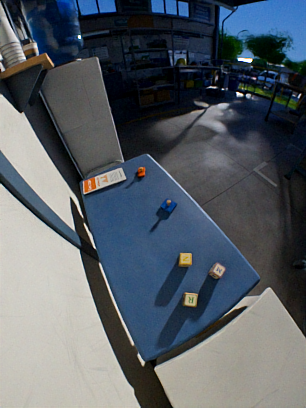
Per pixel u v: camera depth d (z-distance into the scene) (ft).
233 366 0.574
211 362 0.638
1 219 0.563
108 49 9.902
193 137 5.527
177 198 1.754
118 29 8.687
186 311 0.955
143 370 0.974
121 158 3.283
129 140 5.923
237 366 0.565
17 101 1.058
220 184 3.670
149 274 1.216
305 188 3.072
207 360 0.656
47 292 0.654
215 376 0.555
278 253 2.189
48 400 0.201
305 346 0.467
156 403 0.642
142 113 8.374
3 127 0.786
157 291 1.105
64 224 1.369
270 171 3.758
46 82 1.534
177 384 0.565
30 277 0.590
